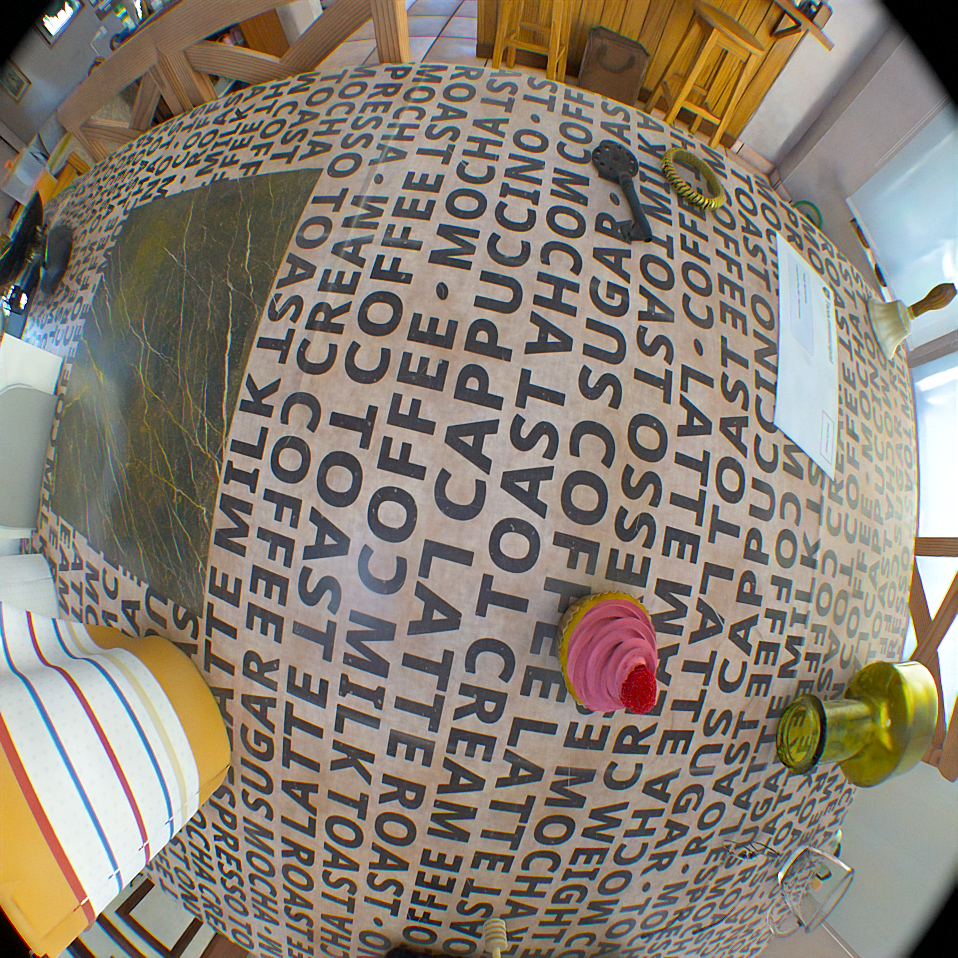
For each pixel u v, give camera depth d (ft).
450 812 0.690
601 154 0.756
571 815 0.686
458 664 0.710
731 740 0.687
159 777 0.433
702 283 0.753
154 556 0.725
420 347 0.746
